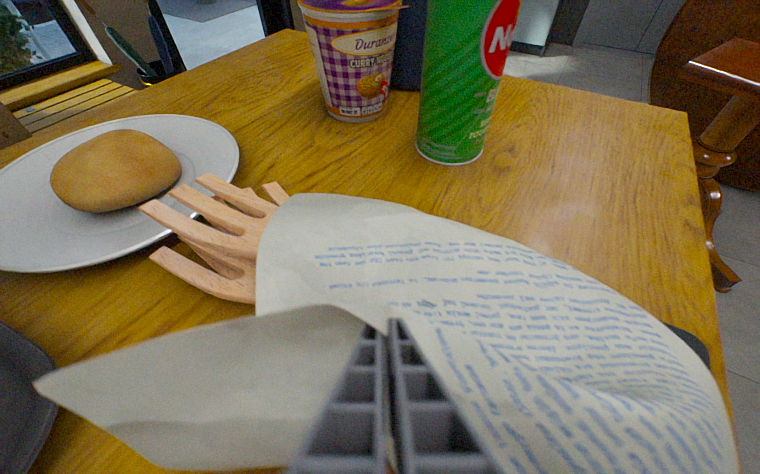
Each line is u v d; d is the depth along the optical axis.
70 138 0.294
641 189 0.280
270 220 0.197
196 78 0.422
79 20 1.484
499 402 0.103
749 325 1.214
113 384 0.080
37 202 0.252
